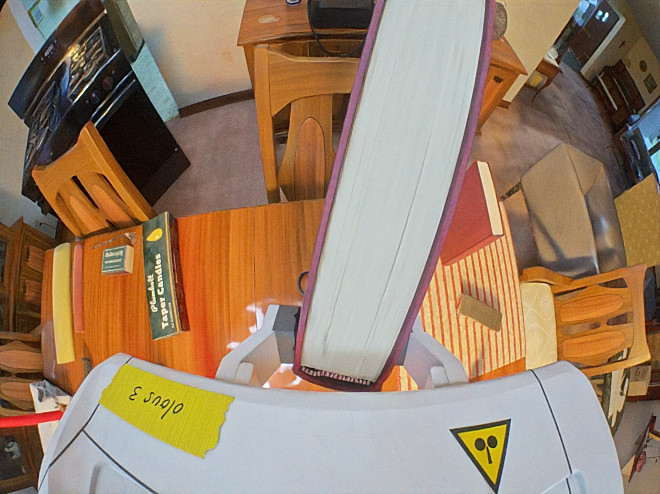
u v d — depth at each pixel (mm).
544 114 1905
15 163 551
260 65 387
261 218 619
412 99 64
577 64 2809
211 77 1312
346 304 84
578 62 2889
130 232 558
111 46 564
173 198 1377
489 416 53
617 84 1805
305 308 81
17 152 551
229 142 1481
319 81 439
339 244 78
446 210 71
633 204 1085
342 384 94
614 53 1483
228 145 1476
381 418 58
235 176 1432
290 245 610
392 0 54
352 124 67
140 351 520
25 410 346
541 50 1104
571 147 850
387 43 59
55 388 397
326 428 56
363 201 74
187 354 535
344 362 91
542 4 739
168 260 524
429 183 71
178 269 559
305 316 82
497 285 626
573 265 876
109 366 61
